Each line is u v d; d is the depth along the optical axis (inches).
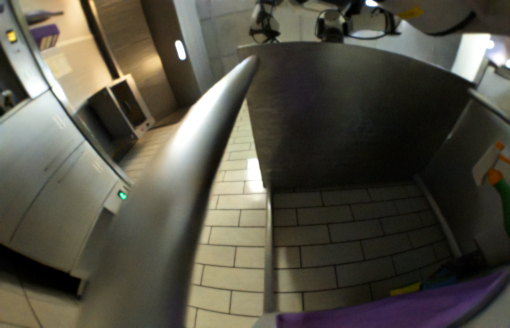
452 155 18.34
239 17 54.27
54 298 9.06
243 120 58.73
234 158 43.26
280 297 20.09
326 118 20.10
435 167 23.29
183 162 2.34
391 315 6.69
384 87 15.21
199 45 50.29
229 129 3.99
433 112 15.91
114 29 31.54
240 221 30.02
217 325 17.54
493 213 9.28
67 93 25.20
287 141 23.70
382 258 21.10
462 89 11.19
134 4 30.10
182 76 65.73
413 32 43.97
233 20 55.37
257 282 22.06
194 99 76.82
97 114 39.04
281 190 34.03
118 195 31.24
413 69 12.22
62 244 14.40
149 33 43.81
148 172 2.01
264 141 23.86
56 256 12.48
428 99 14.62
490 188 10.16
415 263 18.68
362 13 15.27
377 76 14.32
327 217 28.34
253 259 24.76
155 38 47.85
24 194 8.23
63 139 15.96
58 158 15.20
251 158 42.40
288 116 20.31
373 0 3.89
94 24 23.86
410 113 17.17
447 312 3.23
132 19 34.14
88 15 19.77
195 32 45.16
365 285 18.92
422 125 18.22
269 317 13.19
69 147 17.54
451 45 38.23
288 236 26.94
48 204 12.84
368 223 26.02
